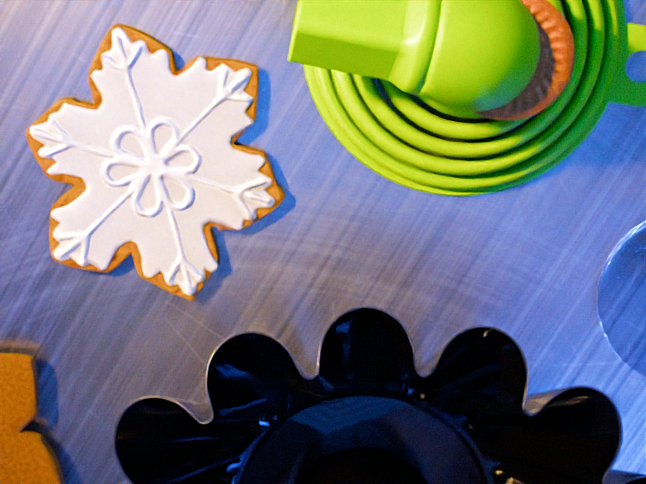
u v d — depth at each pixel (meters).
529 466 0.515
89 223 0.509
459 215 0.516
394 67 0.442
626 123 0.510
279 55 0.504
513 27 0.438
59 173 0.505
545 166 0.510
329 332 0.435
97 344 0.526
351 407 0.528
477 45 0.431
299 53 0.442
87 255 0.511
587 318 0.525
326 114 0.506
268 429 0.528
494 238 0.518
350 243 0.518
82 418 0.532
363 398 0.527
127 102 0.500
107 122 0.501
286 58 0.504
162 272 0.514
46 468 0.525
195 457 0.482
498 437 0.508
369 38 0.431
